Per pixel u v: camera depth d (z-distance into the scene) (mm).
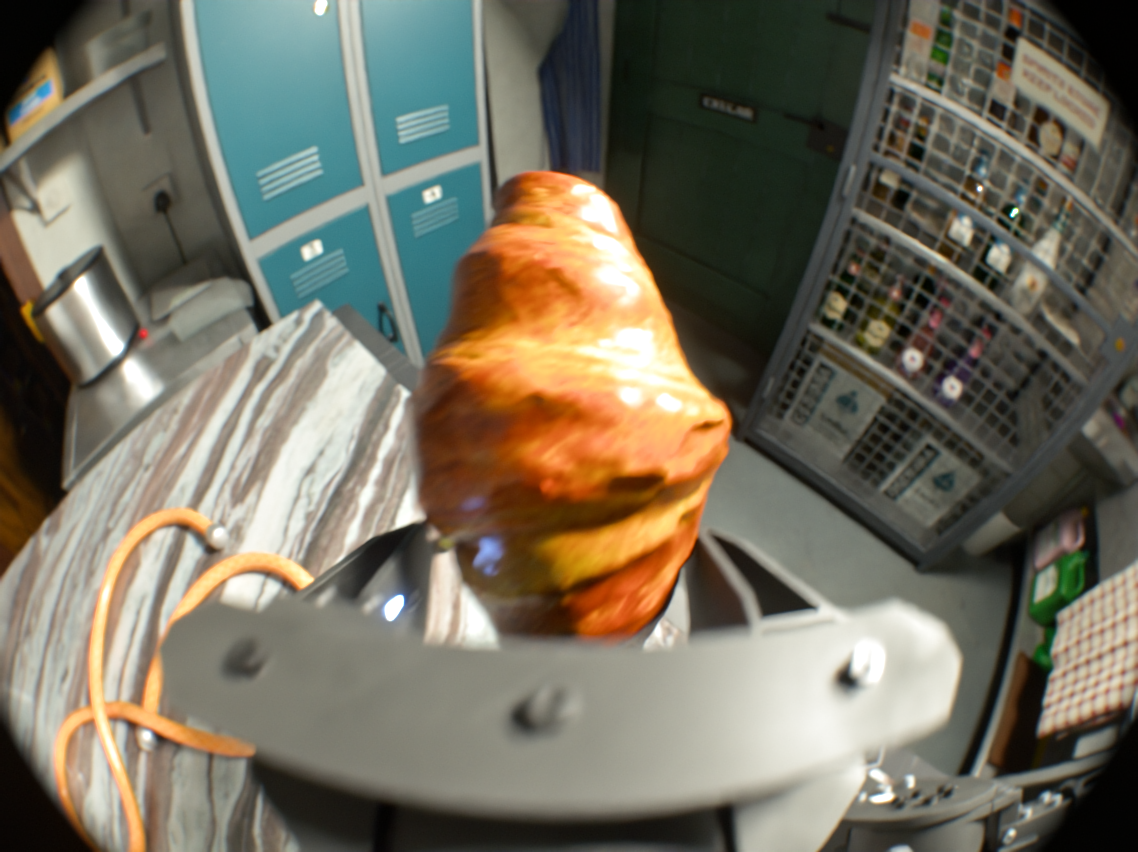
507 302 94
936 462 1065
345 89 583
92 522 319
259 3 342
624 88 1474
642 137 1585
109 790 126
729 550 106
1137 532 378
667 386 90
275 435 423
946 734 783
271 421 435
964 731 766
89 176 456
